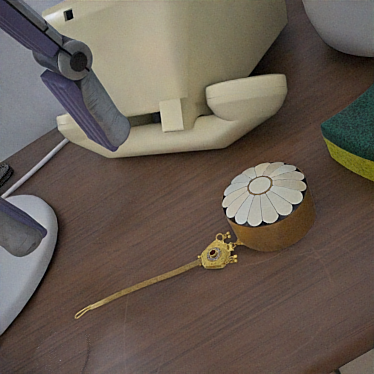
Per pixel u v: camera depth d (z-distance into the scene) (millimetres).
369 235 206
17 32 109
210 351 203
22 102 520
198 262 244
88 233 324
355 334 179
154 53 290
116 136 150
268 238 219
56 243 335
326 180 245
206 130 302
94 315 258
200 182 302
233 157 304
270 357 187
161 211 299
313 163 260
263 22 351
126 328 238
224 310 216
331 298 193
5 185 467
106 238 308
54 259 321
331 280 199
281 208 212
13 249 136
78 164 417
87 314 261
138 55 297
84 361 236
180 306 231
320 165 256
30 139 549
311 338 184
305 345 183
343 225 218
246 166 289
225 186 285
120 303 255
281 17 377
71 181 398
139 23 281
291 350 185
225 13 301
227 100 269
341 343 180
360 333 179
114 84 326
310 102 306
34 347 263
